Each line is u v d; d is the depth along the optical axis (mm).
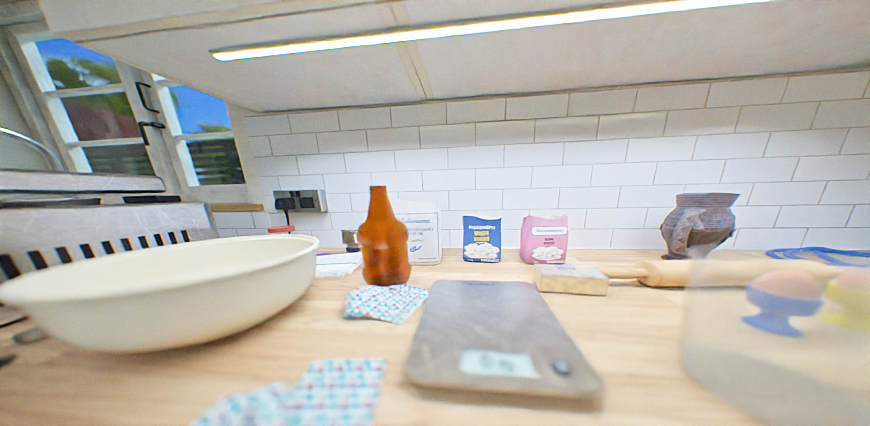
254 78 448
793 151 513
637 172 561
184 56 374
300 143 640
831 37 366
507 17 303
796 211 545
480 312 284
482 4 285
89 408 181
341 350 241
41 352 250
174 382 204
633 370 205
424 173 623
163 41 337
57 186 393
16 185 357
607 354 226
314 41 338
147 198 517
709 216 438
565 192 594
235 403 169
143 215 429
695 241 455
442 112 575
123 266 296
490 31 333
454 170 611
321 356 233
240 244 401
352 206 674
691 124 522
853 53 414
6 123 917
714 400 174
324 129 621
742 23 330
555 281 359
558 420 162
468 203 631
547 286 365
